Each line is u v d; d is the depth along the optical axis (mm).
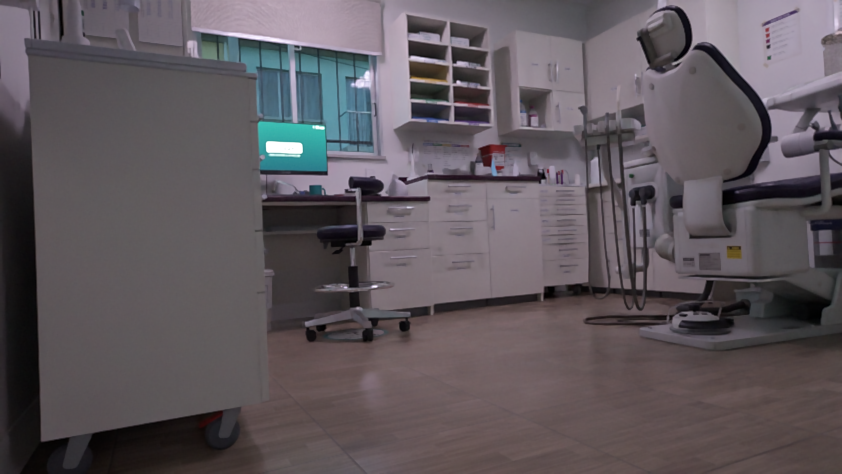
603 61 4188
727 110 1955
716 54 1958
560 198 3968
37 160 1029
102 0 1978
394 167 3873
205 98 1166
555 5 4592
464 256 3535
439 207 3464
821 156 1970
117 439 1304
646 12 3817
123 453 1208
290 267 3487
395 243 3222
